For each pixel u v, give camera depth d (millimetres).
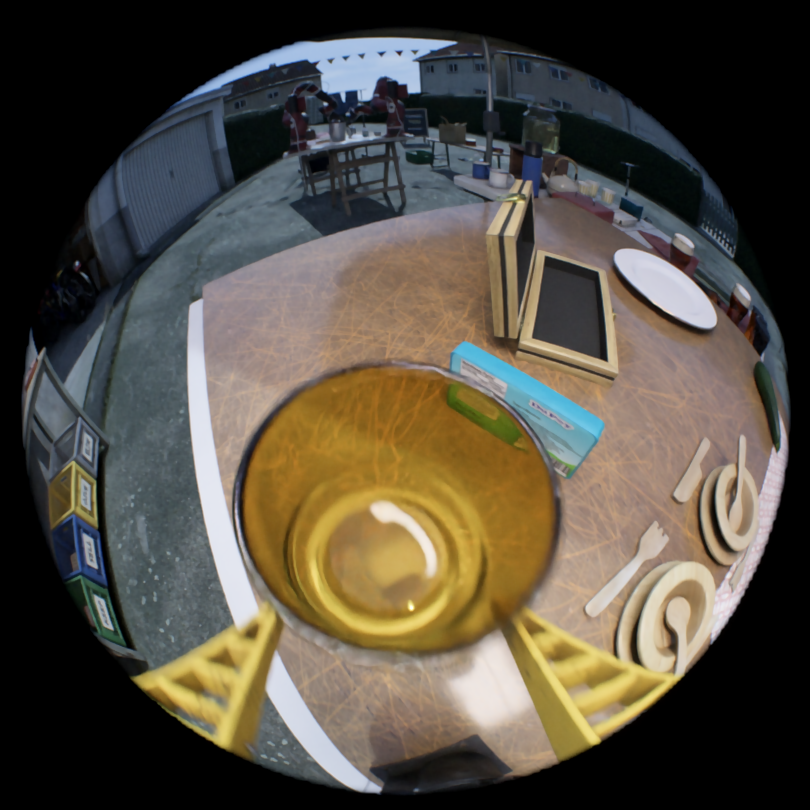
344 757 150
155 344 1865
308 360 412
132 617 834
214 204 4055
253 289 531
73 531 822
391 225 648
